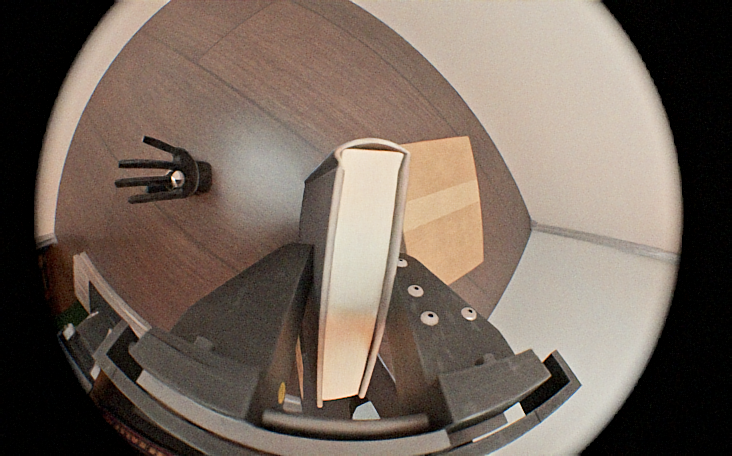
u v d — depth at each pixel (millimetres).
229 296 54
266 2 191
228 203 239
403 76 298
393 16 244
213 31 174
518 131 307
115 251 161
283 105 245
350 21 250
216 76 200
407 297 68
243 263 255
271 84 233
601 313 178
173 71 166
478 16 157
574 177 256
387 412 165
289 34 224
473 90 308
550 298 346
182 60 167
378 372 237
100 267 140
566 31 69
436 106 326
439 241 357
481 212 397
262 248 262
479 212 389
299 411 271
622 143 97
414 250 340
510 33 147
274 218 263
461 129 352
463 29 197
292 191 267
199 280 232
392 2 212
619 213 169
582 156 205
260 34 208
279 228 267
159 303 204
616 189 156
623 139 91
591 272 260
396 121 304
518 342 354
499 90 262
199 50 175
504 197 426
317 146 270
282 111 246
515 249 481
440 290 73
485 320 56
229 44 194
